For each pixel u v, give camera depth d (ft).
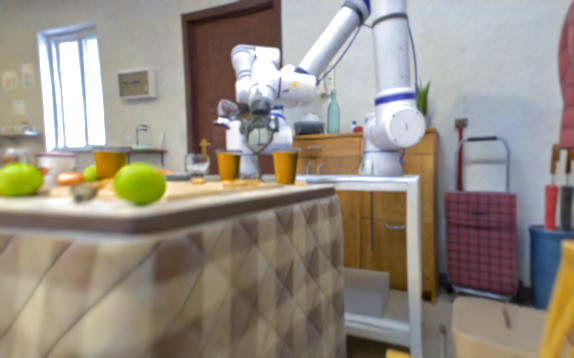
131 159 11.481
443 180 7.311
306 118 7.690
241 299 2.143
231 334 2.068
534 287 6.261
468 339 3.487
